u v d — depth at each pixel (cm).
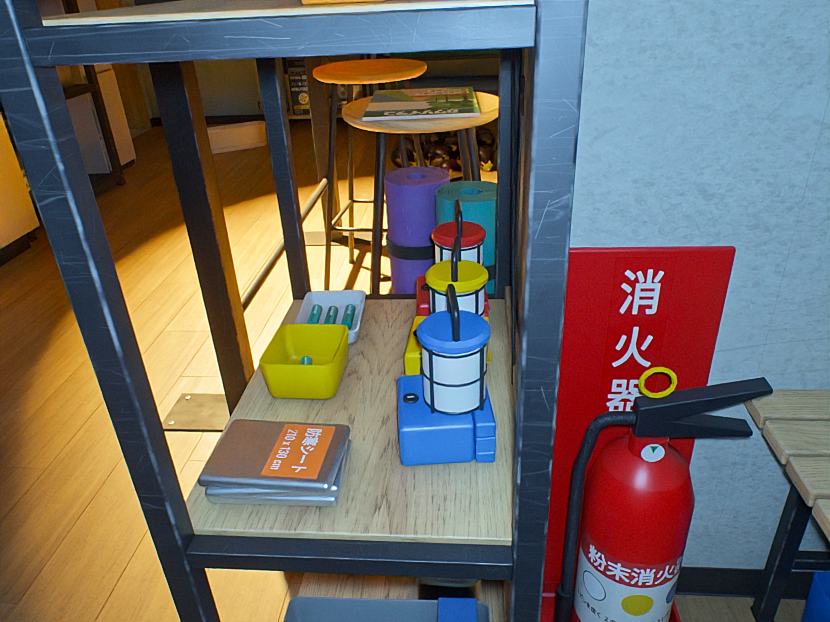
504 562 50.3
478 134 354.6
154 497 49.4
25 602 107.3
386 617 86.0
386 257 229.9
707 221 73.4
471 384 57.6
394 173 106.3
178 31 32.9
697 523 96.0
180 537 51.8
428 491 57.1
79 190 38.5
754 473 90.5
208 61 430.9
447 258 77.8
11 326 195.2
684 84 66.5
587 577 82.3
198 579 55.1
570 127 33.4
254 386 73.0
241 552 52.4
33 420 152.3
